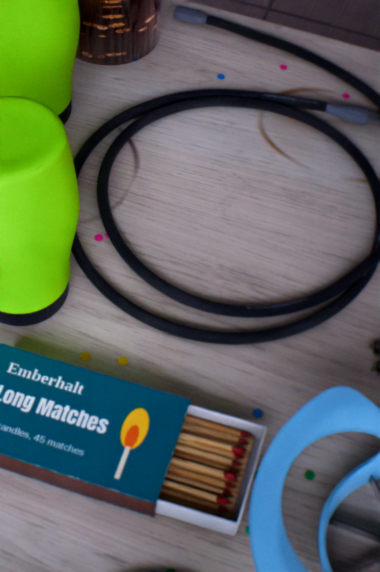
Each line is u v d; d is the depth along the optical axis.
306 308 0.582
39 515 0.515
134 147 0.683
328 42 0.740
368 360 0.558
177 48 0.747
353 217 0.628
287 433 0.487
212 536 0.498
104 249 0.628
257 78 0.719
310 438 0.485
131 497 0.498
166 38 0.755
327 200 0.639
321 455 0.522
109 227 0.630
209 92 0.703
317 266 0.606
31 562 0.497
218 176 0.661
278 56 0.733
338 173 0.654
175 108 0.697
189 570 0.487
